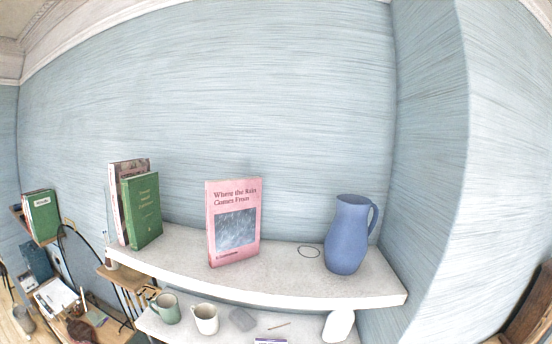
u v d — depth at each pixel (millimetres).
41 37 652
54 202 736
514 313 238
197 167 607
